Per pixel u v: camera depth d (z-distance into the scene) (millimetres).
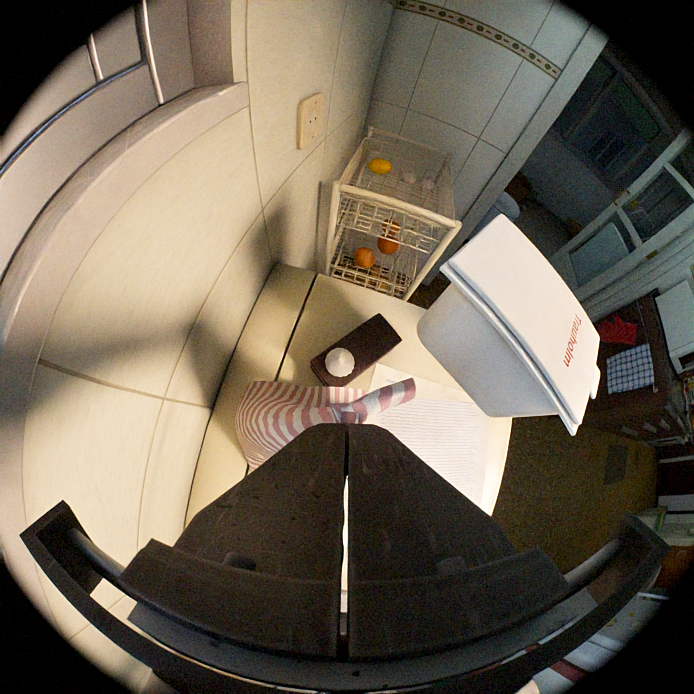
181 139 84
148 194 95
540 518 994
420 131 558
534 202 2101
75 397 79
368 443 80
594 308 936
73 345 74
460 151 577
